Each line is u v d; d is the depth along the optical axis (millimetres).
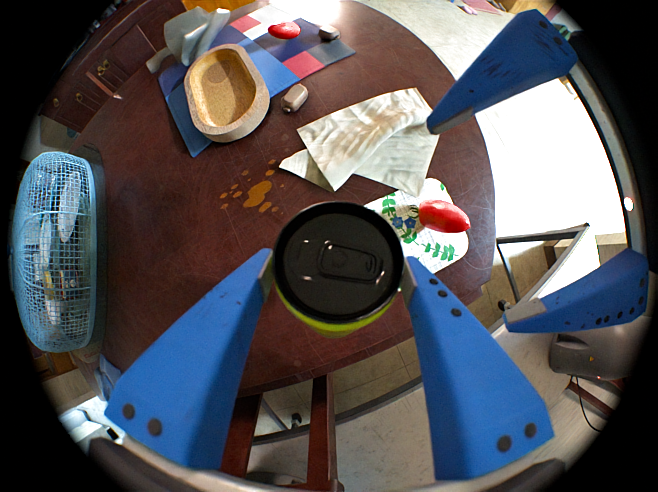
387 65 297
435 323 61
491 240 279
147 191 297
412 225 282
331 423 266
